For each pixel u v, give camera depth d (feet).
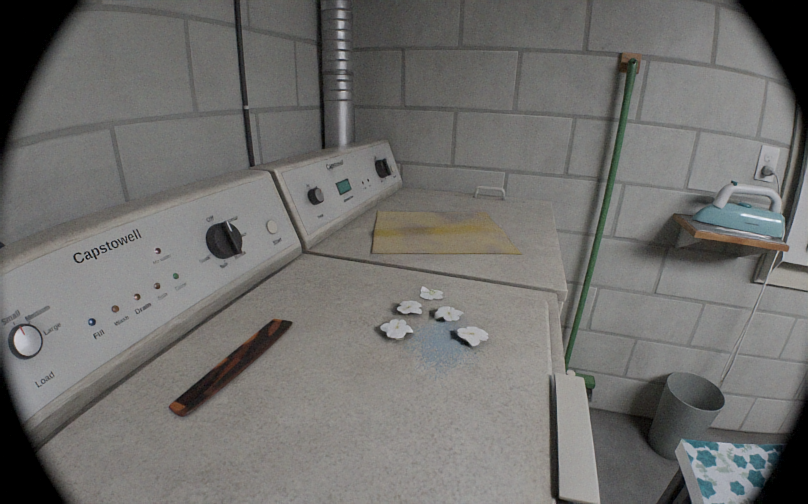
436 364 1.423
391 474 0.993
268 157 3.269
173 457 0.991
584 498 0.899
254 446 1.055
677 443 4.102
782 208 3.375
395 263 2.464
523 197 4.310
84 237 1.313
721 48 3.088
